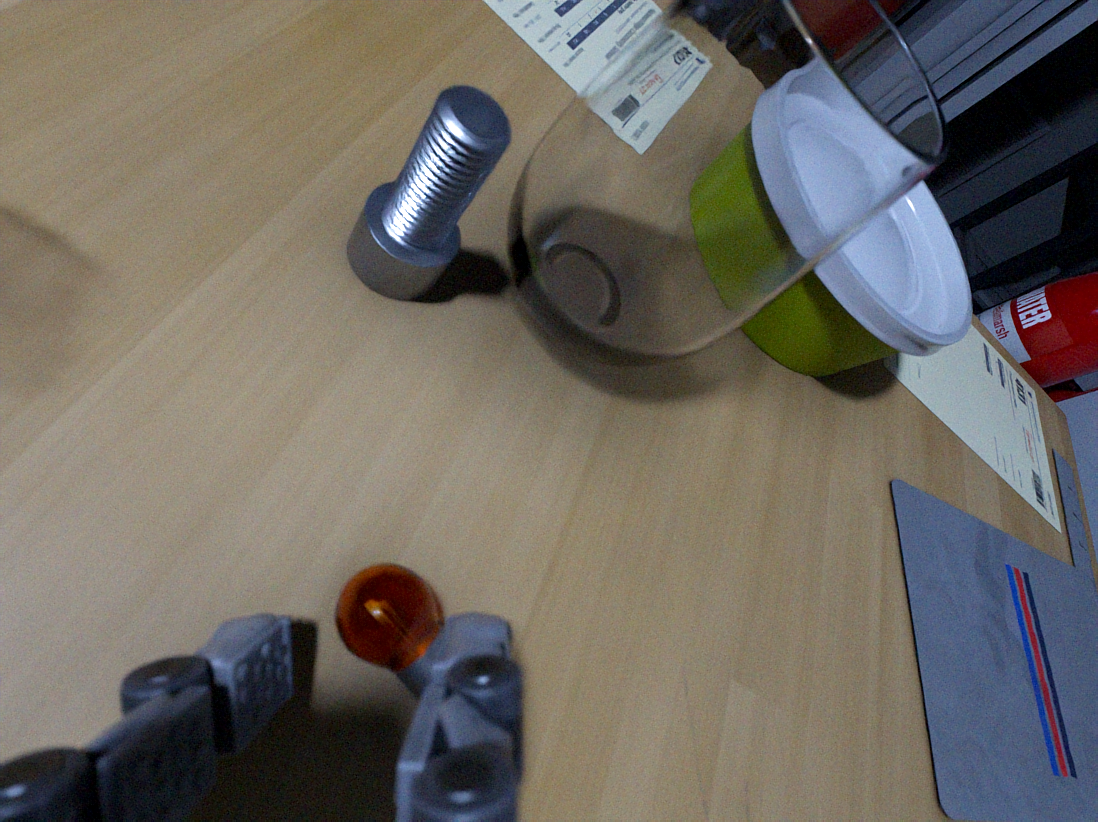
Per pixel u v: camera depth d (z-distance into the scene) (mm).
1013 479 398
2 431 120
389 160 201
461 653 102
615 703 175
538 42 274
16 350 126
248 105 179
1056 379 510
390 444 166
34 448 122
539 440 194
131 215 149
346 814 129
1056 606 364
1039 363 504
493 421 187
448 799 66
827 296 244
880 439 317
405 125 211
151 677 93
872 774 223
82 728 111
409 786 74
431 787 68
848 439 299
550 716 163
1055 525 411
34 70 148
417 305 187
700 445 236
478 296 202
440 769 70
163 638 123
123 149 154
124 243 146
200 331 149
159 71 167
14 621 111
